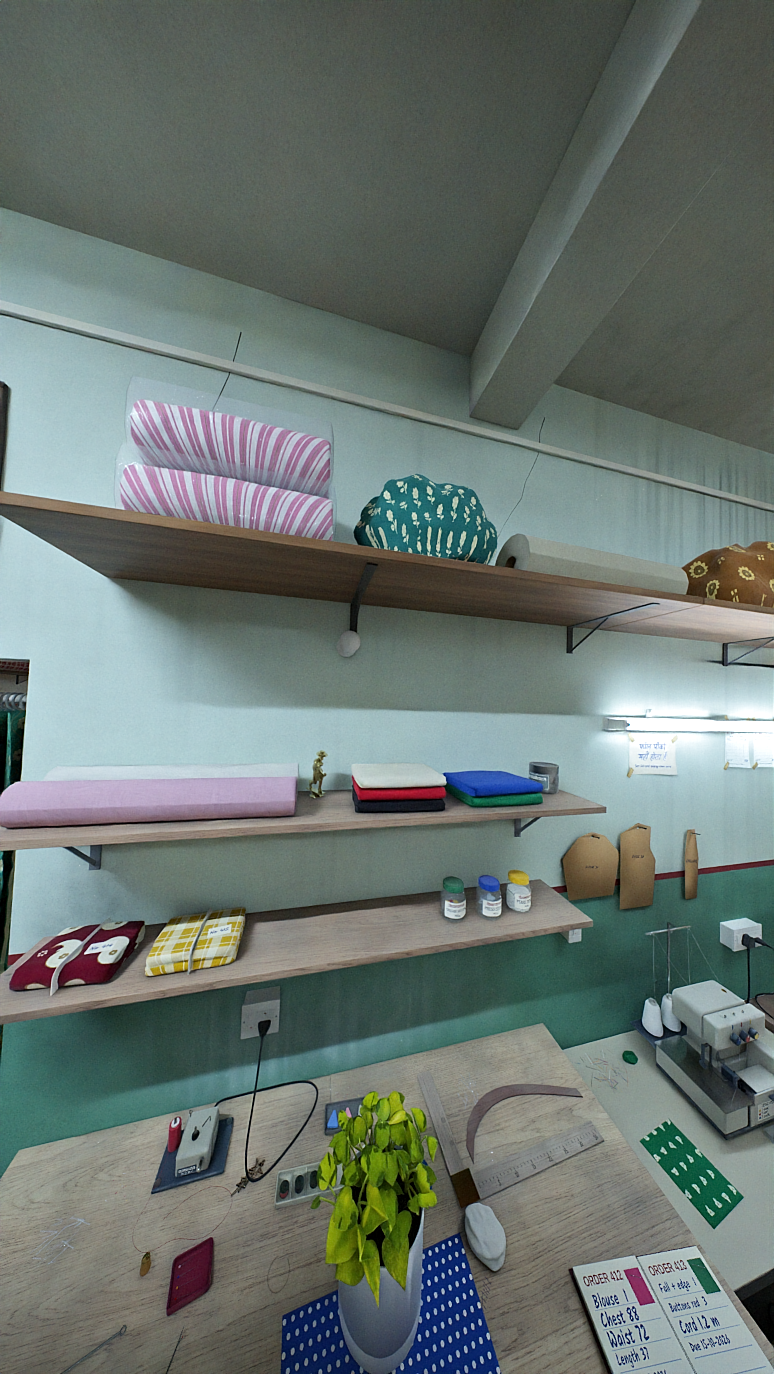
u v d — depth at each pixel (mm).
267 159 720
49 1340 542
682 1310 584
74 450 830
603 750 1212
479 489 1112
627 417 1282
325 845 957
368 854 988
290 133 686
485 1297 595
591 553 902
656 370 1139
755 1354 546
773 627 1098
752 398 1228
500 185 745
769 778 1428
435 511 747
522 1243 657
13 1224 658
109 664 836
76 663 819
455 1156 776
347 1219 553
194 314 907
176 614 877
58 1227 656
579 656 1197
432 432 1075
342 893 966
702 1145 887
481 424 1121
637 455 1289
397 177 739
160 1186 711
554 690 1166
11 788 619
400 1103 694
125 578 840
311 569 740
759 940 1299
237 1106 860
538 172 725
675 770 1285
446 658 1067
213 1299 584
